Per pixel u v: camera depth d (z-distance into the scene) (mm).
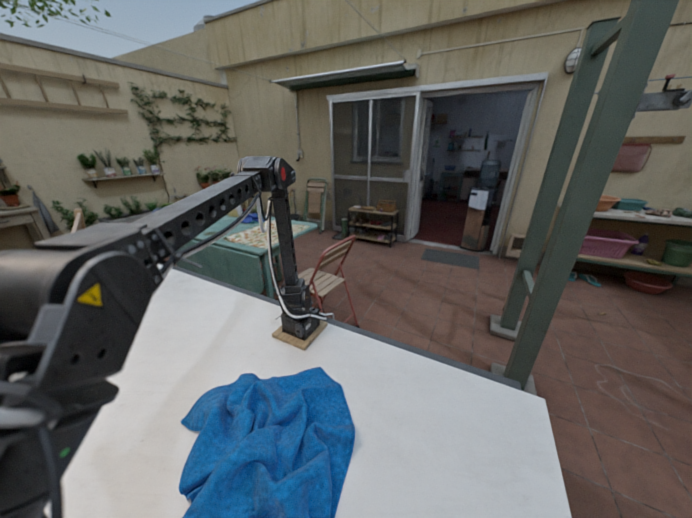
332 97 3662
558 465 502
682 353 1845
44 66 2695
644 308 2353
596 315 2259
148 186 3740
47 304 140
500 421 583
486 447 533
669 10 811
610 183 2696
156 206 3706
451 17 2717
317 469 456
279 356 765
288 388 644
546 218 1644
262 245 1850
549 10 2459
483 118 6199
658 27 832
